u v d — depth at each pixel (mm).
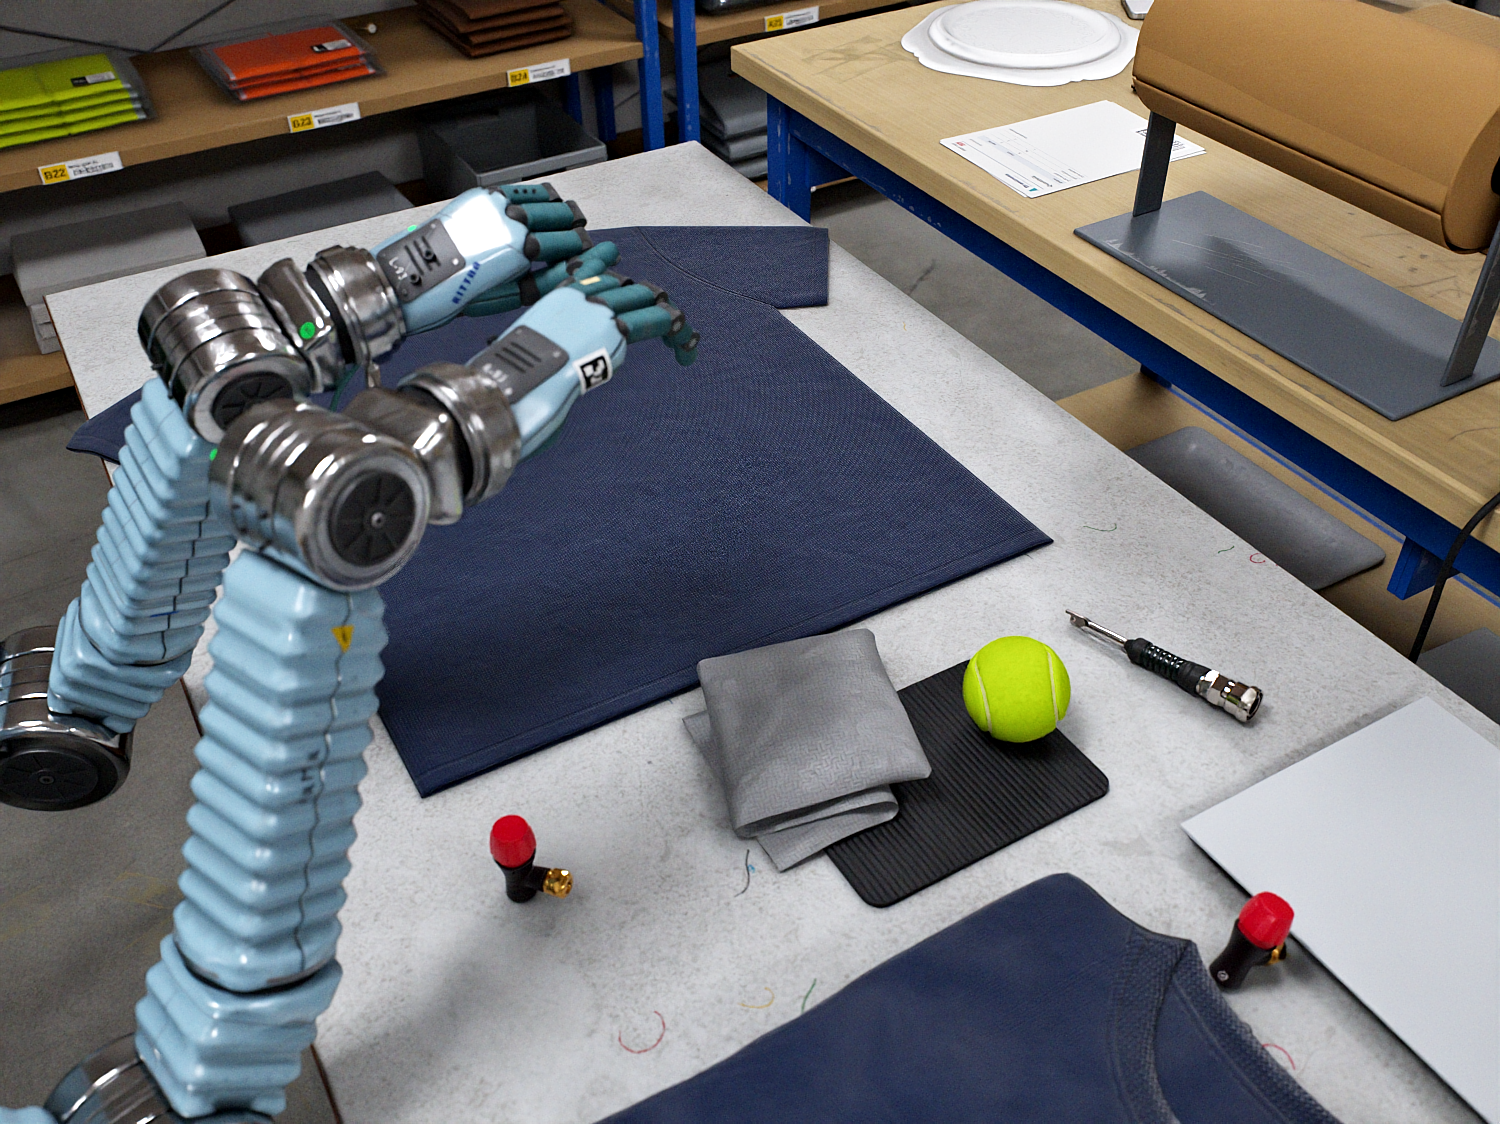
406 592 1000
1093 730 889
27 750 839
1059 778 853
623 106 3368
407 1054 721
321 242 1444
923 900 790
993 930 706
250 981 597
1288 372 1029
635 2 2729
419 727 895
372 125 3087
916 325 1290
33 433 2618
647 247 1412
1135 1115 633
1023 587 999
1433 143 897
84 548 2345
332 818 602
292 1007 613
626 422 1166
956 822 828
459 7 2665
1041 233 1211
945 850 812
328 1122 1542
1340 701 905
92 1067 630
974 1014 674
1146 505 1071
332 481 536
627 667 935
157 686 838
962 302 2940
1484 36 1542
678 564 1019
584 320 649
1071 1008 677
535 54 2719
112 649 804
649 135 2882
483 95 3176
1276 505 1956
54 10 2660
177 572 778
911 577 1002
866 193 3362
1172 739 882
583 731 894
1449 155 889
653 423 1164
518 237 727
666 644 953
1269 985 744
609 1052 720
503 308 745
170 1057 601
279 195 2895
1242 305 1097
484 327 1293
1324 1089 697
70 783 867
